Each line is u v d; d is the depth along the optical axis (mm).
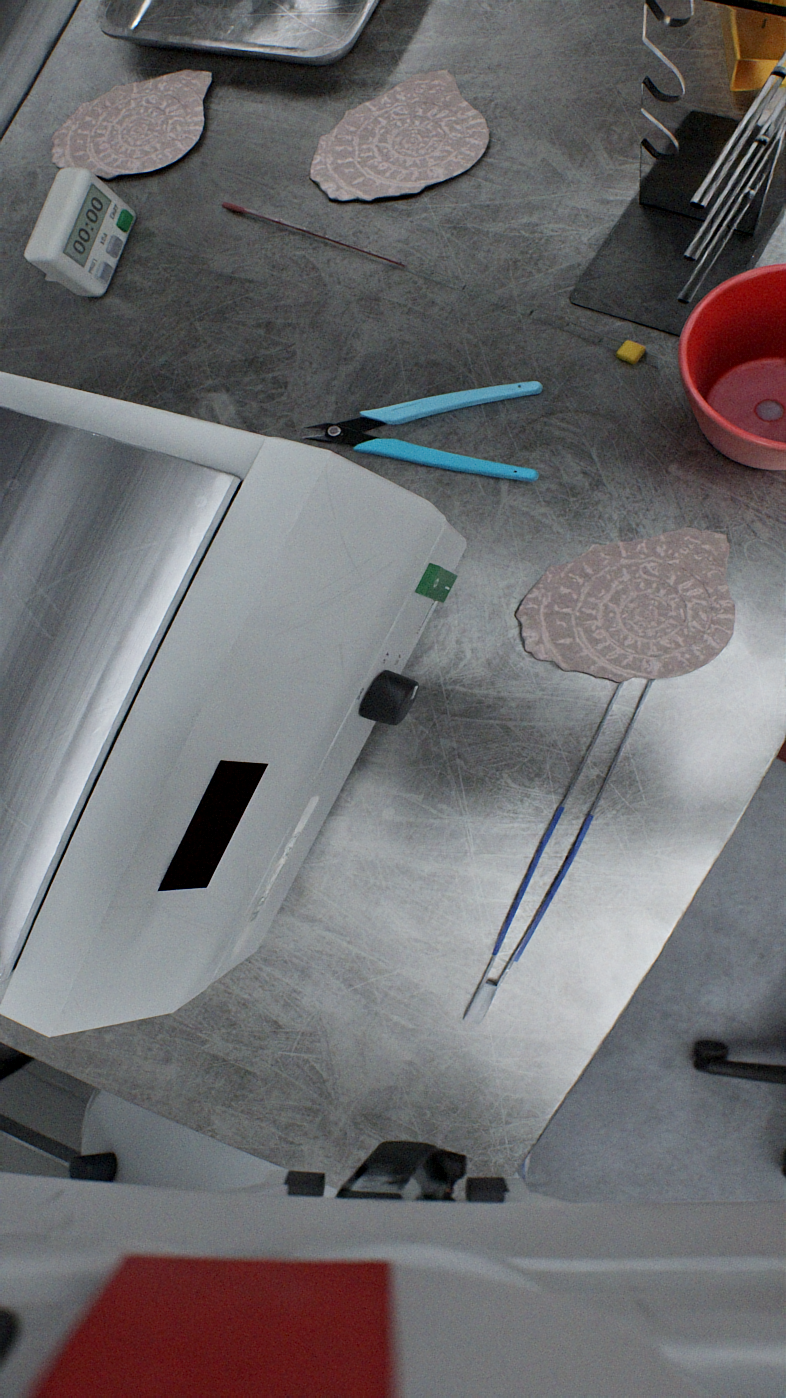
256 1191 213
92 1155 847
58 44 574
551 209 502
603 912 495
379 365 523
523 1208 187
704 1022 1347
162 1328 85
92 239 522
